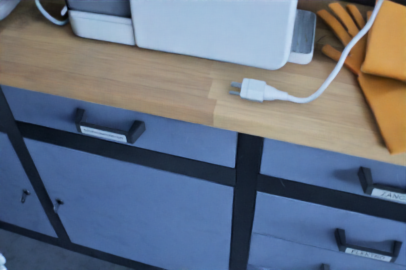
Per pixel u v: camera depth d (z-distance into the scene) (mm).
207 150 752
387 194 657
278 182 763
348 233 816
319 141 623
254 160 738
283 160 719
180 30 671
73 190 979
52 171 945
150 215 962
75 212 1054
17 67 709
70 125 807
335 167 697
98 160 864
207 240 974
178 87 673
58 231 1166
